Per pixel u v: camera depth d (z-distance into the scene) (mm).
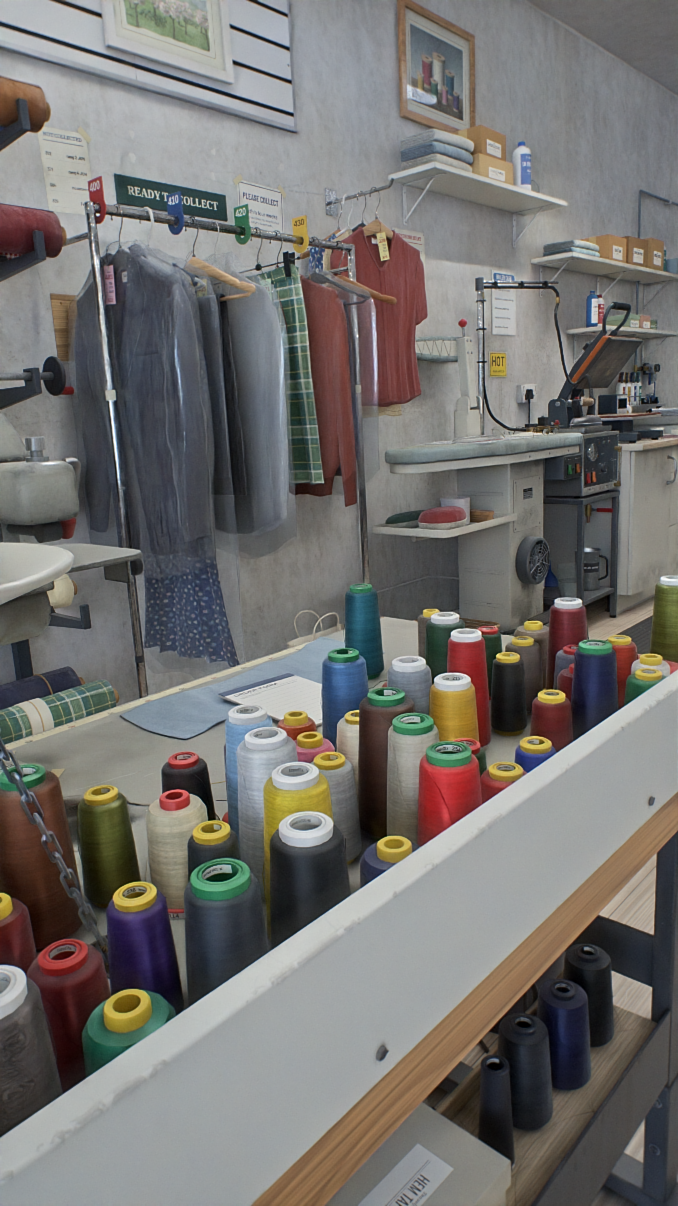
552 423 4252
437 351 3477
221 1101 325
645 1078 945
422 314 3134
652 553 4164
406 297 3067
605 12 3988
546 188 4145
